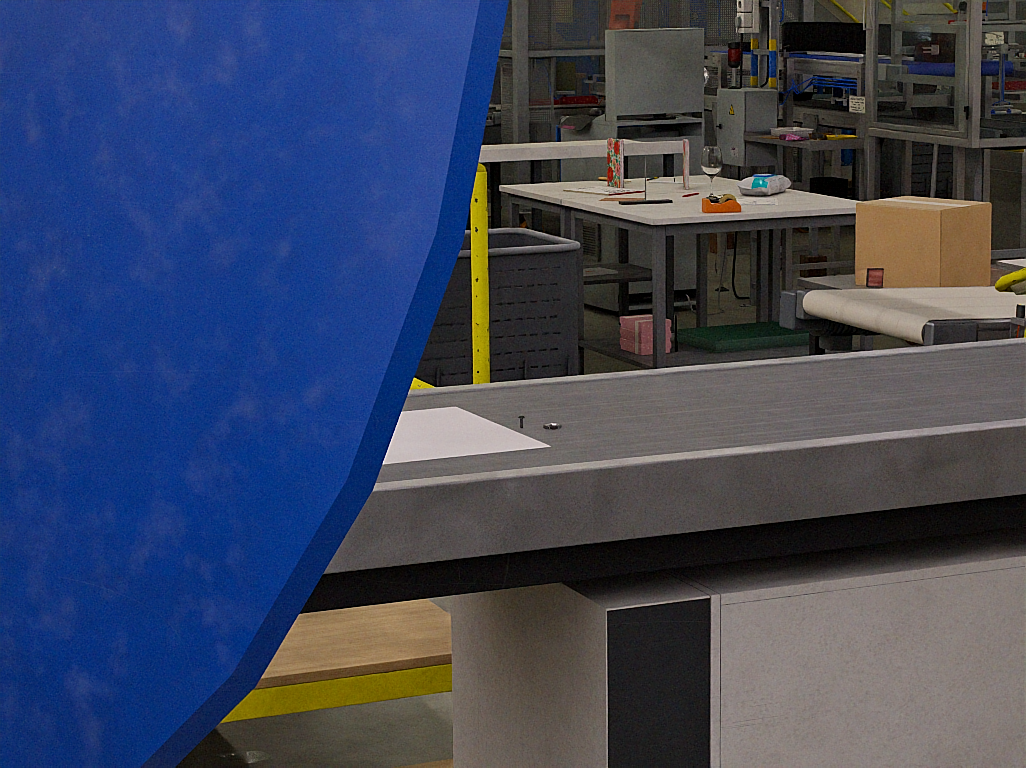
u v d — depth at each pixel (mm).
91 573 996
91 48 986
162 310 968
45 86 998
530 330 8870
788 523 3320
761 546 3308
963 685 3504
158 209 966
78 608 1001
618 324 12160
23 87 1005
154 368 972
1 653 1024
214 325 960
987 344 4100
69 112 991
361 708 5952
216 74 955
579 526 3148
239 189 953
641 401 3631
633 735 3299
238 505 964
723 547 3285
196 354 964
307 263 946
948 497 3369
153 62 969
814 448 3270
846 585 3397
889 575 3423
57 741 1017
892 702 3460
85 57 988
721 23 15576
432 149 928
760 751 3385
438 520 3067
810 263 12688
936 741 3501
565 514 3137
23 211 1003
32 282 1000
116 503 986
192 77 958
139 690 994
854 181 16393
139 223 970
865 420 3462
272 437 956
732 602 3328
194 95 958
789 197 9987
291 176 946
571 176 12680
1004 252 11292
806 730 3409
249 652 971
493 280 8779
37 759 1024
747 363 3936
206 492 969
